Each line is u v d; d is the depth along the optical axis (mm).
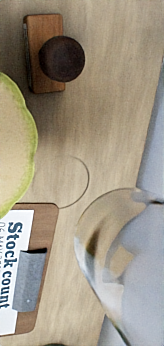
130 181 350
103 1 243
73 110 283
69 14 240
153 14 261
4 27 229
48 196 323
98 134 305
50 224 339
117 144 319
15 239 332
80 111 286
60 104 276
